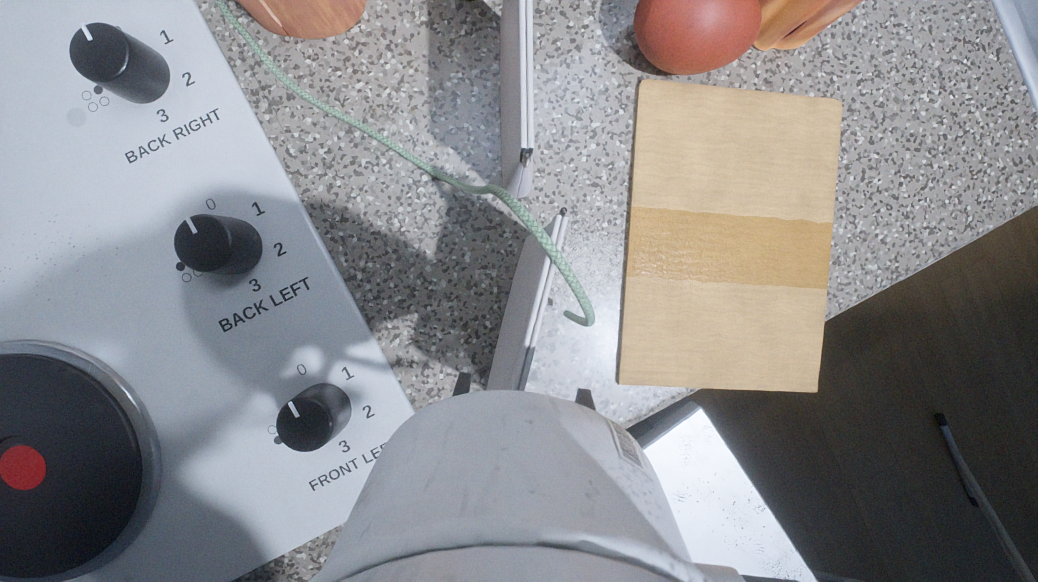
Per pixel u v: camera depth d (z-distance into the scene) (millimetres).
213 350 251
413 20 257
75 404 239
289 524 258
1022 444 1310
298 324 254
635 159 266
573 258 270
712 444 286
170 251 247
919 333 1269
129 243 245
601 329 273
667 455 284
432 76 259
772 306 276
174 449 252
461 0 259
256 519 257
